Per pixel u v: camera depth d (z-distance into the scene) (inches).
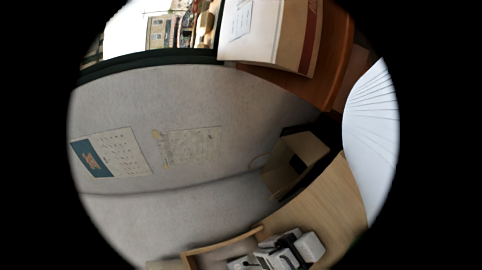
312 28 3.39
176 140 16.20
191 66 11.22
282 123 24.71
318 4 2.47
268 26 3.54
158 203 19.67
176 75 11.11
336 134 29.59
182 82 11.91
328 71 4.27
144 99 10.86
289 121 25.49
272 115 21.67
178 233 15.77
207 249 10.70
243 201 24.54
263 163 32.84
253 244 16.22
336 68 3.80
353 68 9.96
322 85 4.84
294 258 5.56
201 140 18.17
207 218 19.93
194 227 17.71
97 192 13.22
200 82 12.84
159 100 11.87
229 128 19.22
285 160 25.90
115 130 10.59
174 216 18.50
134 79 8.97
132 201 17.48
